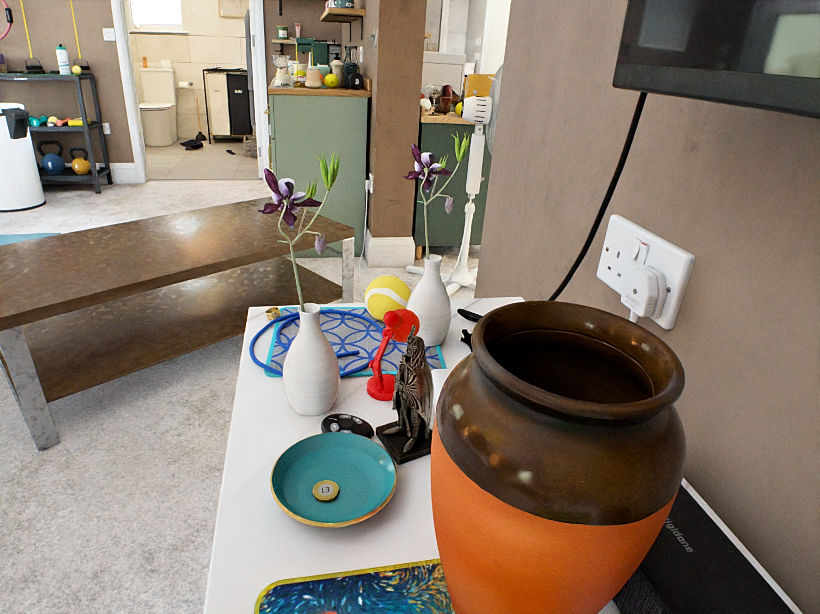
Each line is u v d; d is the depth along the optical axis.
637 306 0.540
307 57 4.034
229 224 1.956
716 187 0.464
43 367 1.511
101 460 1.402
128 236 1.782
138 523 1.224
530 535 0.236
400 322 0.556
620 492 0.223
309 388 0.516
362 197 2.775
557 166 0.757
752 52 0.287
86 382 1.459
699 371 0.495
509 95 0.914
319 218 2.085
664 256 0.526
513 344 0.313
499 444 0.238
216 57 5.941
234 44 5.917
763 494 0.422
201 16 5.722
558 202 0.759
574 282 0.724
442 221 2.836
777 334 0.407
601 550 0.235
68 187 3.981
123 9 3.662
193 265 1.578
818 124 0.362
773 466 0.412
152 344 1.668
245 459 0.477
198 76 5.993
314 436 0.479
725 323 0.460
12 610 0.997
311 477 0.455
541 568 0.244
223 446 1.489
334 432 0.485
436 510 0.294
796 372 0.390
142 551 1.155
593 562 0.238
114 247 1.680
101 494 1.294
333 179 0.448
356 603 0.353
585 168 0.682
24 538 1.155
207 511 1.273
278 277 2.212
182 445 1.480
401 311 0.571
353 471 0.465
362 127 2.607
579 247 0.707
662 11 0.359
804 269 0.380
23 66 3.650
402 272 2.757
